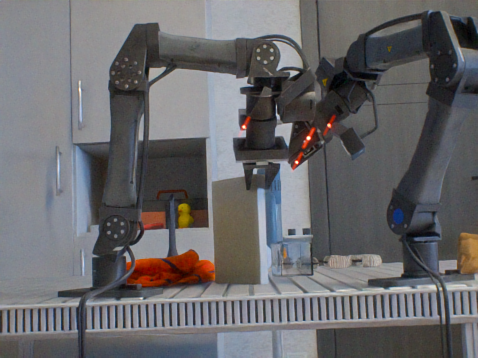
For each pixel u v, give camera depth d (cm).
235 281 128.8
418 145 107.3
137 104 112.0
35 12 229.1
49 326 99.9
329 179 264.5
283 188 264.9
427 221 110.3
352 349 257.5
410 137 264.9
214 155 245.2
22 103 226.0
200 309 99.6
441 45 100.8
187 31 226.2
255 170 266.0
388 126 265.7
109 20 227.7
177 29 226.4
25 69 227.2
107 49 226.7
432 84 104.0
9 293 129.0
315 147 132.0
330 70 129.2
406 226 109.3
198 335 215.8
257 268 123.7
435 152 104.7
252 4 273.0
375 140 265.3
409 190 108.5
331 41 270.1
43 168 223.5
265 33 271.5
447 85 100.0
